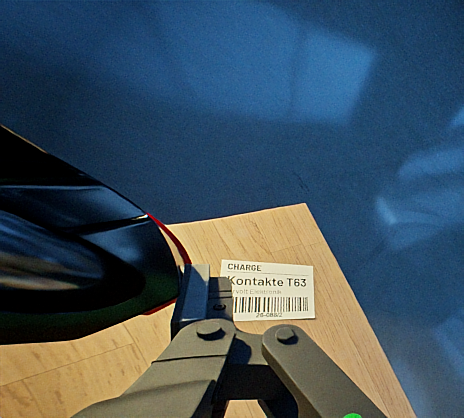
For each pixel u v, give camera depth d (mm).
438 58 2913
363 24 2330
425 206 1913
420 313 1529
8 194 93
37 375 234
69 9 1247
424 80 2591
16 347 236
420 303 1557
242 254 314
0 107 1050
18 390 231
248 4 1706
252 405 268
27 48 1142
